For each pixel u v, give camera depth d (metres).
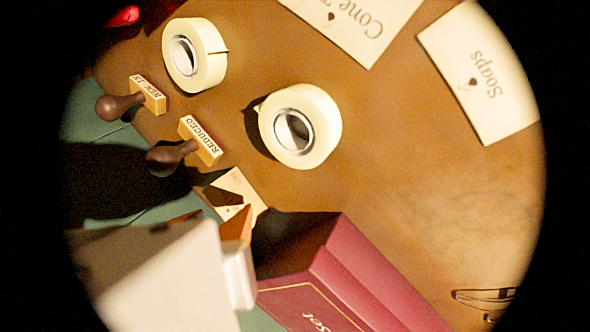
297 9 0.115
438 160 0.123
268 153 0.189
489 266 0.139
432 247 0.156
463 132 0.108
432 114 0.112
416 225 0.153
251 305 0.079
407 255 0.173
